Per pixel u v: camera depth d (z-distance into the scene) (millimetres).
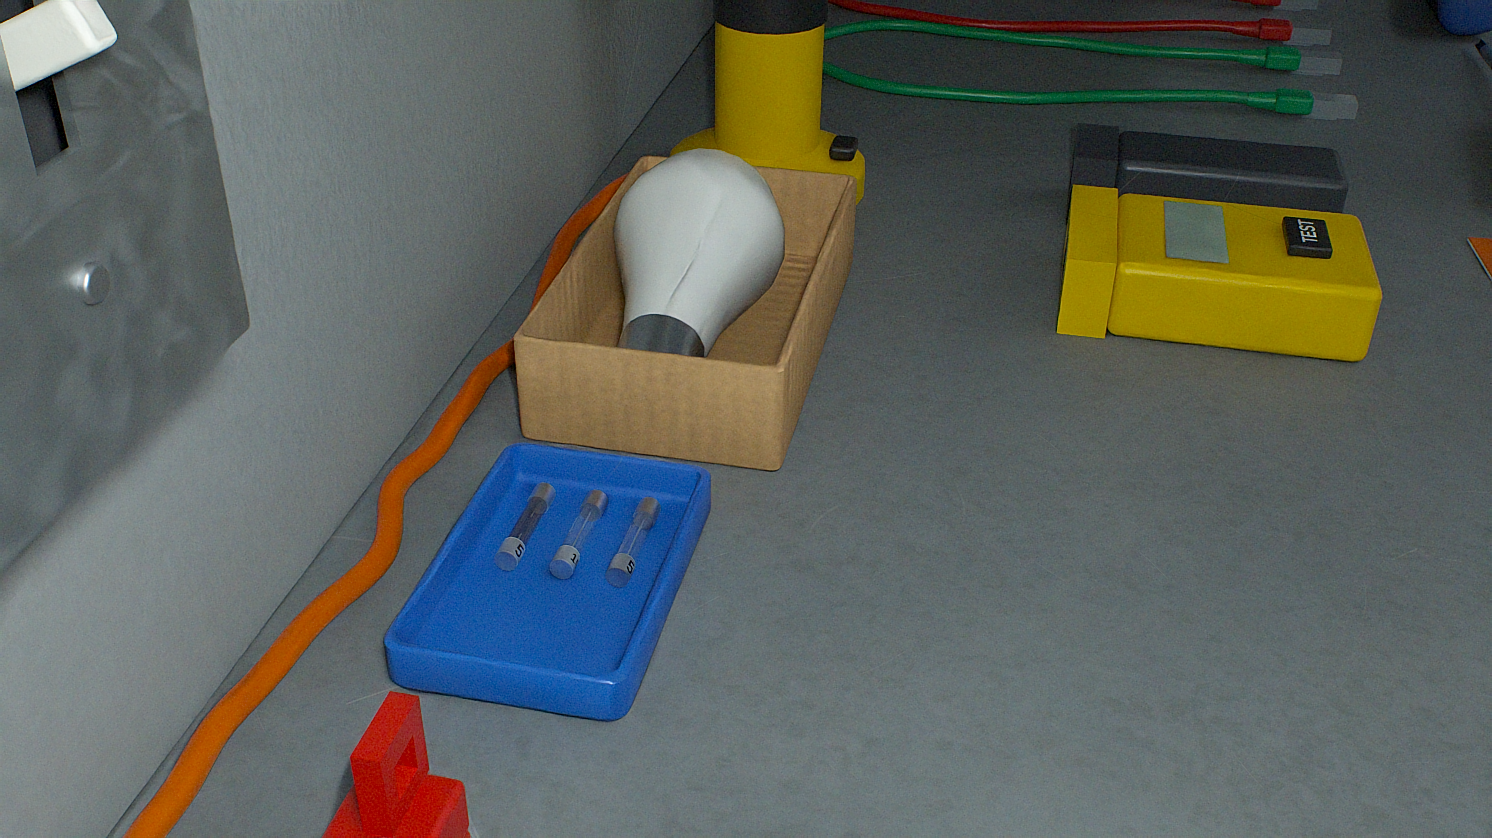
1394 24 793
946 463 439
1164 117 676
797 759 338
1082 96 686
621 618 374
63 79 198
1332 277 482
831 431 453
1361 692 359
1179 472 437
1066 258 499
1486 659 369
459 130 464
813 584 391
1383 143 652
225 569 356
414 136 431
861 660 367
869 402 468
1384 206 596
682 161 477
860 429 454
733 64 563
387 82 409
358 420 418
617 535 403
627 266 468
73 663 300
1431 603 387
